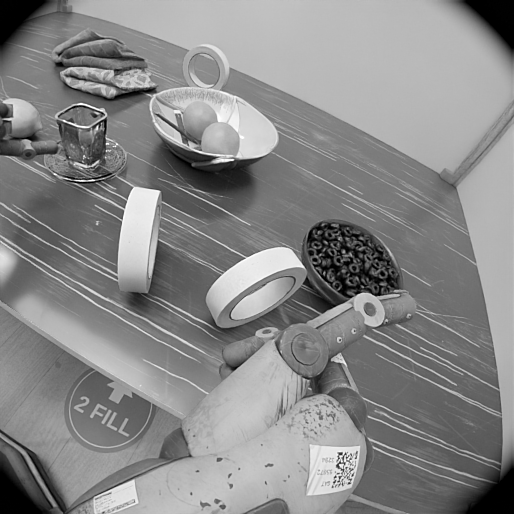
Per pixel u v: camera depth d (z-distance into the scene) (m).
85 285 0.309
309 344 0.111
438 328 0.431
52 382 0.852
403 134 0.811
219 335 0.321
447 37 0.611
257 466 0.077
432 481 0.281
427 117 0.756
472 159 0.751
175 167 0.479
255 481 0.074
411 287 0.470
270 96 0.801
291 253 0.288
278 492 0.074
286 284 0.325
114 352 0.276
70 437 0.778
